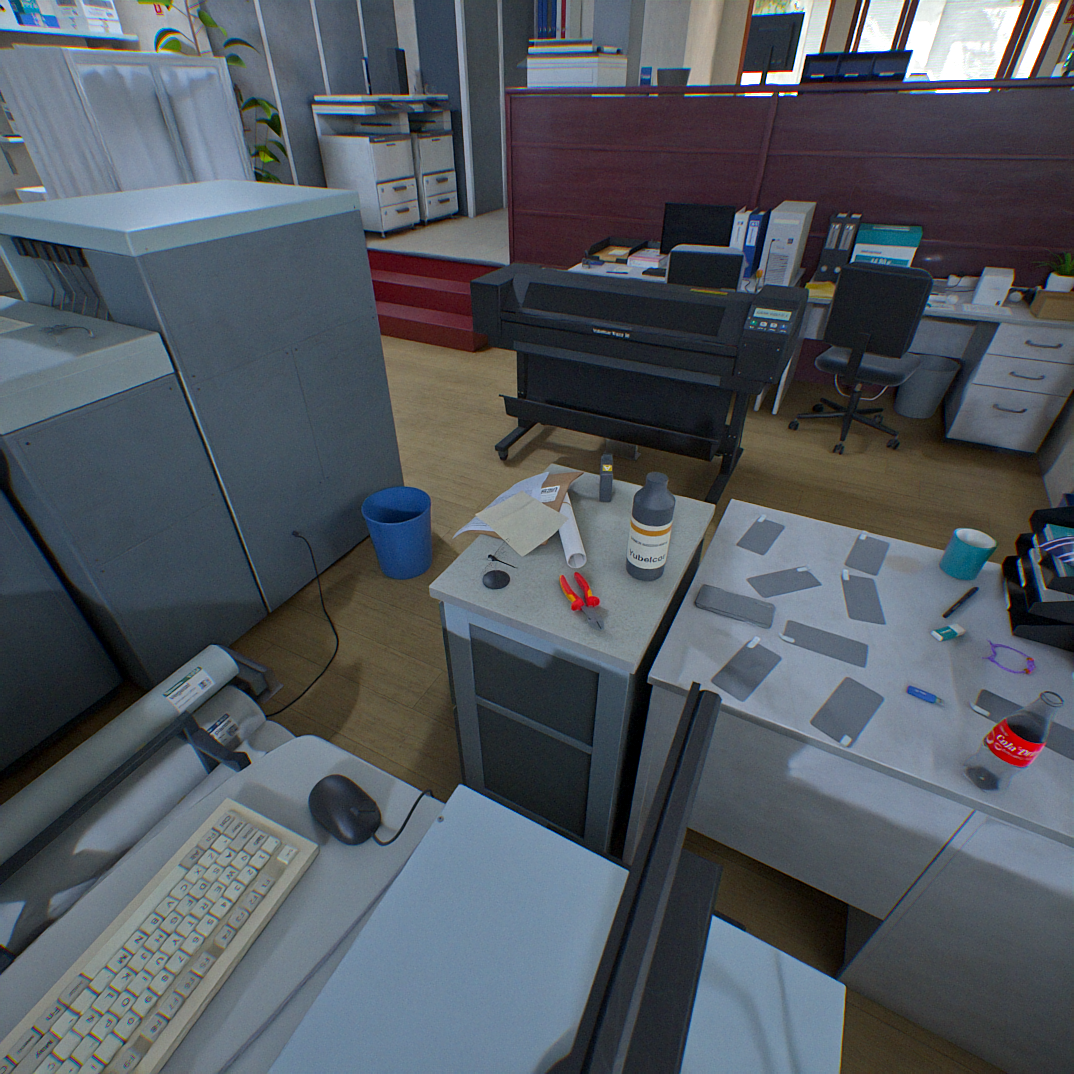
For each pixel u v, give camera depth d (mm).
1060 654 1191
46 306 1888
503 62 6496
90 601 1826
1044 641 1203
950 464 3369
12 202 4250
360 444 2565
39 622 1758
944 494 3124
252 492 2132
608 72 4653
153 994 626
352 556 2730
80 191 3161
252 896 697
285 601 2491
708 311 2583
